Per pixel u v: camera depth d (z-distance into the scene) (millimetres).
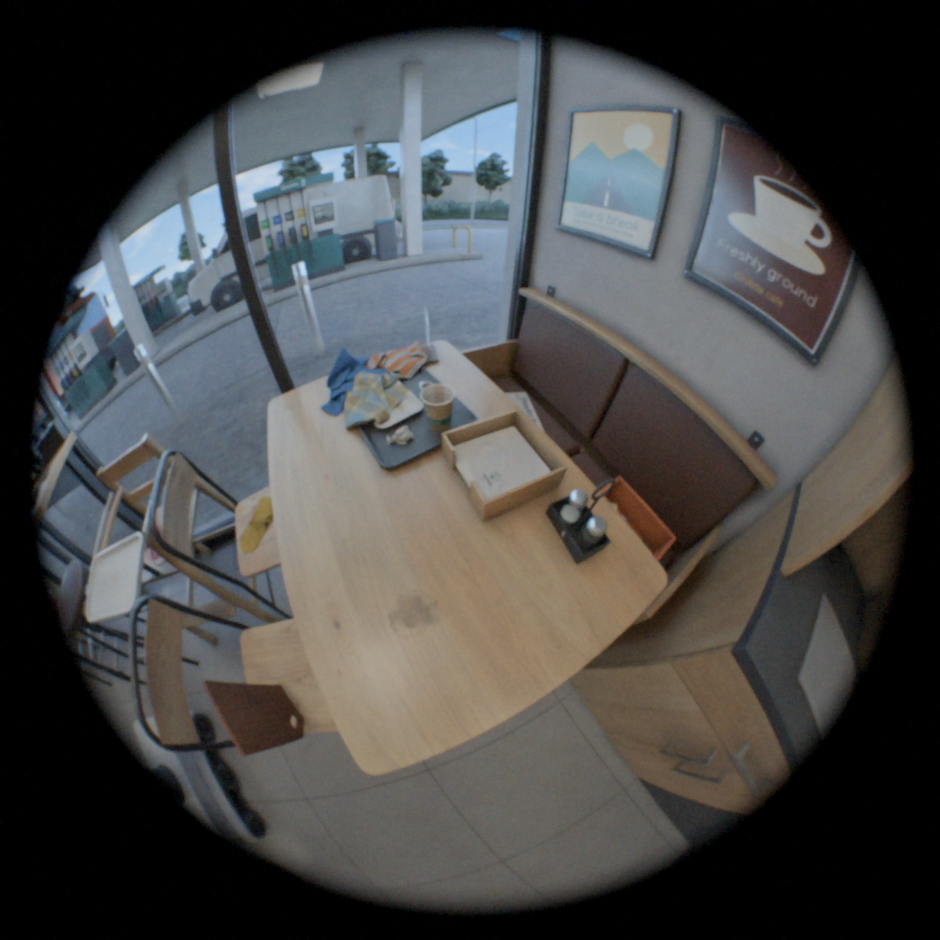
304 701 493
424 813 524
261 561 727
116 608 261
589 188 567
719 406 591
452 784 627
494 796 591
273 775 506
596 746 708
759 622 219
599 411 974
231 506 947
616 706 568
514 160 712
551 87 322
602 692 625
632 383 807
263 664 532
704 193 297
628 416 863
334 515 541
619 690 534
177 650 327
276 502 549
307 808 438
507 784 627
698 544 688
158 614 314
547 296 1011
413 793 586
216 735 534
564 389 1092
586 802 532
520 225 876
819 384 285
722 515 623
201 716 537
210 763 386
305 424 705
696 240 406
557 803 548
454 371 860
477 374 852
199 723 497
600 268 745
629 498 823
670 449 750
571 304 945
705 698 269
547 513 554
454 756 711
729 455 569
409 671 372
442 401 690
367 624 415
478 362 1247
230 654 826
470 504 572
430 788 609
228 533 1173
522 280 1061
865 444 145
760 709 158
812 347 267
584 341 918
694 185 310
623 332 803
